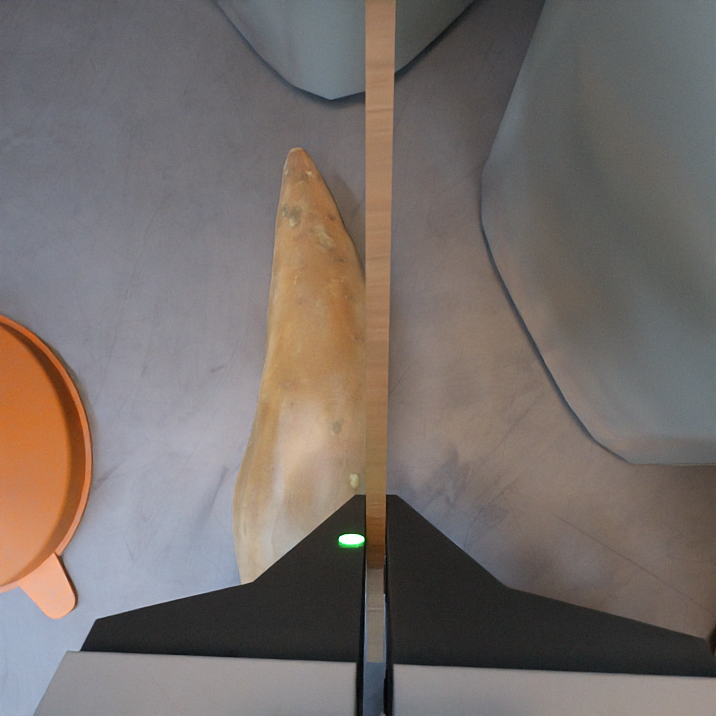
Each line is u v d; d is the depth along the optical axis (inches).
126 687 2.80
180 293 11.28
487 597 3.30
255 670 2.81
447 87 10.18
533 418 10.50
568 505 10.56
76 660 2.96
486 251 10.35
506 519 10.75
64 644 12.43
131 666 2.90
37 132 11.40
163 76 10.91
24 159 11.49
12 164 11.54
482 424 10.65
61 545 12.12
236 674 2.80
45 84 11.28
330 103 10.50
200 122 10.89
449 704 2.56
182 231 11.15
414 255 10.54
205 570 11.77
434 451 10.83
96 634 3.23
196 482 11.61
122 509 11.91
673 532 10.33
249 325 11.13
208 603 3.42
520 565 10.80
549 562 10.71
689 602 10.41
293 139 10.66
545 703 2.52
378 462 4.28
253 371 11.21
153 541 11.88
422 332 10.65
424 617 3.14
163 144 11.04
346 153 10.55
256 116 10.72
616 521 10.46
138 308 11.44
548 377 10.40
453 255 10.44
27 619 12.50
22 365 10.93
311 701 2.64
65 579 12.14
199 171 10.99
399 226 10.53
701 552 10.29
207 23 10.69
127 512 11.90
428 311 10.60
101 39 11.02
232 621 3.22
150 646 3.13
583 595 10.68
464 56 10.09
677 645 2.81
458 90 10.15
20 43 11.27
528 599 3.26
